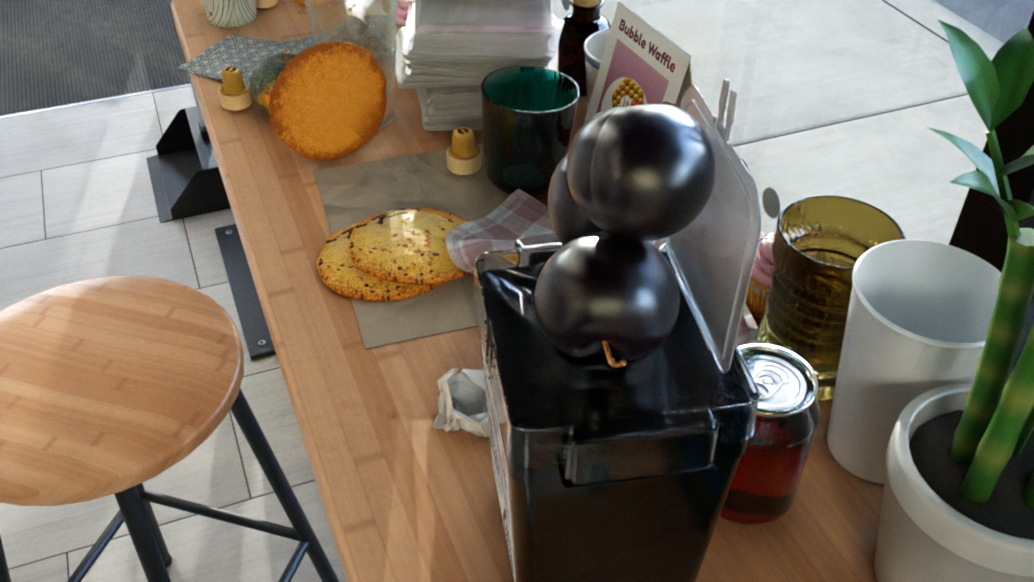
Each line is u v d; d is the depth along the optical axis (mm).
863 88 2875
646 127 403
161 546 1602
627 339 432
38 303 1164
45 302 1165
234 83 950
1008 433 463
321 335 728
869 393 579
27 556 1663
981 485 488
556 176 481
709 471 443
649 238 423
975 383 485
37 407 1039
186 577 1635
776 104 2803
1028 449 522
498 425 486
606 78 836
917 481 490
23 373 1076
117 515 1450
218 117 958
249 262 821
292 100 861
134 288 1185
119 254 2273
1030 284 439
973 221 727
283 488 1331
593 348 451
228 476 1793
